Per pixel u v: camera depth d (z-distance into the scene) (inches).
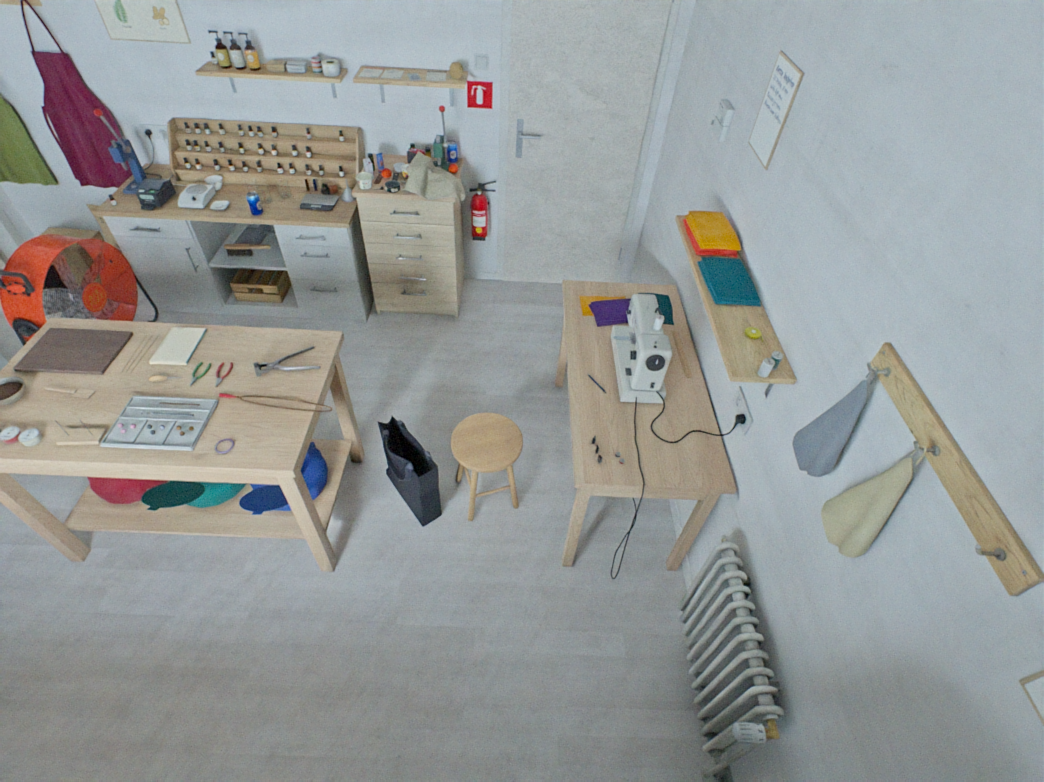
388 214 126.69
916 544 46.22
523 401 129.95
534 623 94.91
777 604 68.62
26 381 83.48
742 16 88.02
